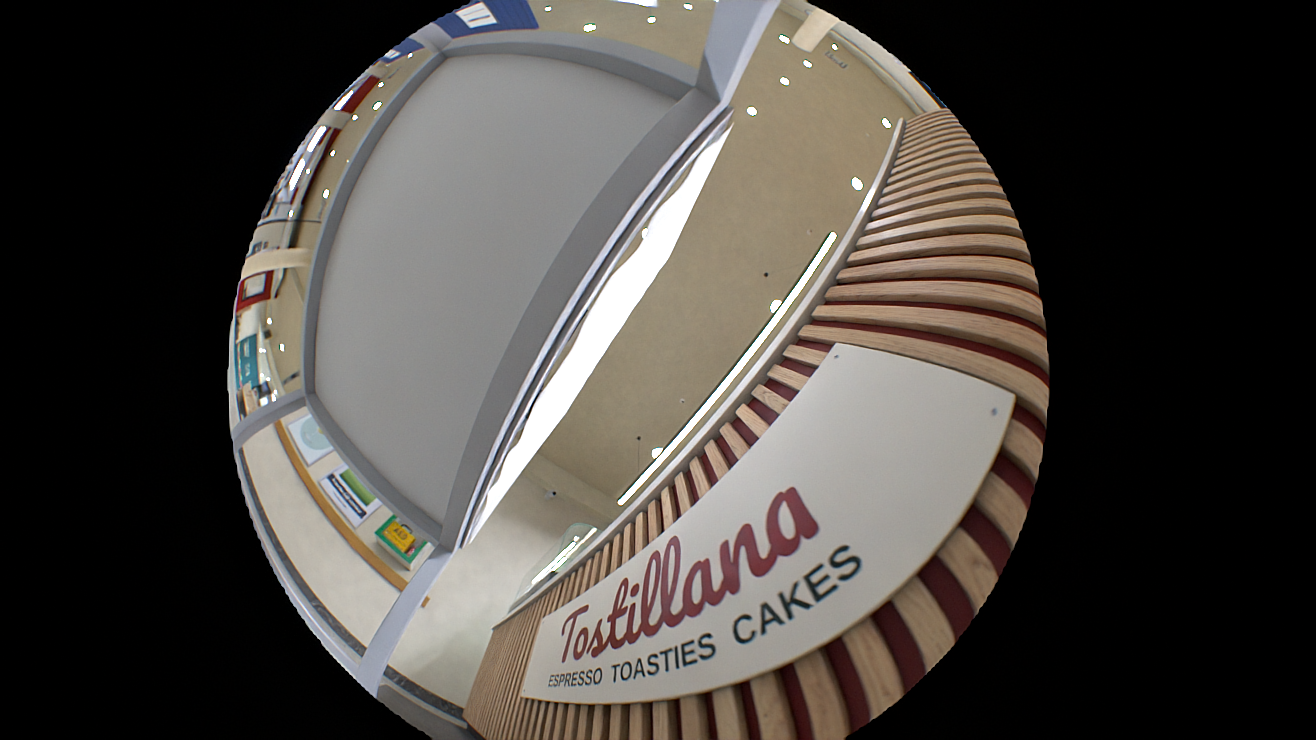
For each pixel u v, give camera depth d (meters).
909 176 0.269
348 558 0.824
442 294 0.334
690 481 0.560
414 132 0.229
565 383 0.634
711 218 2.554
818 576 0.173
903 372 0.207
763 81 1.814
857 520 0.177
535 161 0.277
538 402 0.440
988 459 0.067
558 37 0.155
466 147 0.260
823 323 0.448
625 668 0.255
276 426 0.701
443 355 0.363
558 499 3.152
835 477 0.232
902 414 0.188
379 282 0.322
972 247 0.116
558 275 0.285
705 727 0.106
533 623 0.684
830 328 0.395
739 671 0.149
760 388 0.507
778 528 0.258
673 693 0.169
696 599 0.280
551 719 0.212
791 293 1.838
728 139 2.223
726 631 0.206
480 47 0.143
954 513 0.083
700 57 1.735
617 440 3.384
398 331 0.350
